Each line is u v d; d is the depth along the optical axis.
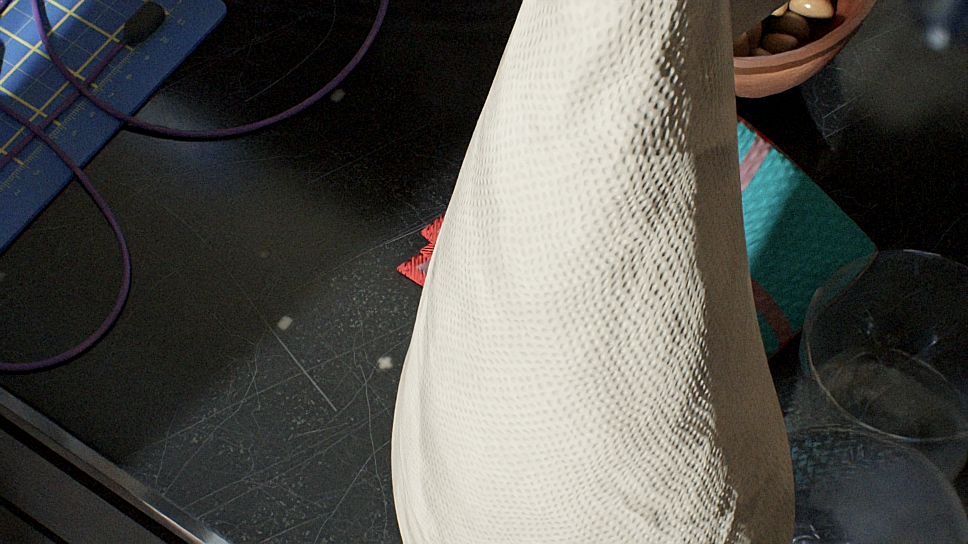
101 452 0.776
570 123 0.352
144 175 0.841
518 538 0.462
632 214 0.371
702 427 0.439
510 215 0.380
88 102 0.857
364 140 0.849
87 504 0.876
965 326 0.800
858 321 0.802
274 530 0.758
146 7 0.869
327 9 0.885
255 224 0.828
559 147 0.358
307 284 0.813
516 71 0.360
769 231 0.797
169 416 0.783
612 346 0.400
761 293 0.781
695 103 0.364
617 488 0.440
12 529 1.069
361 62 0.870
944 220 0.826
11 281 0.815
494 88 0.379
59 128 0.850
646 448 0.432
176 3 0.884
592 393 0.411
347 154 0.845
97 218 0.830
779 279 0.785
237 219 0.829
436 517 0.493
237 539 0.756
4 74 0.865
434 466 0.475
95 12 0.882
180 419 0.783
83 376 0.793
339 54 0.872
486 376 0.421
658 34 0.340
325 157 0.845
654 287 0.392
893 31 0.875
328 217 0.829
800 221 0.800
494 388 0.421
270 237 0.825
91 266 0.818
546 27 0.344
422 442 0.479
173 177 0.840
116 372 0.793
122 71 0.865
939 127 0.849
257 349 0.798
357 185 0.837
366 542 0.755
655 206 0.374
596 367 0.404
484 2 0.886
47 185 0.836
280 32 0.879
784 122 0.851
